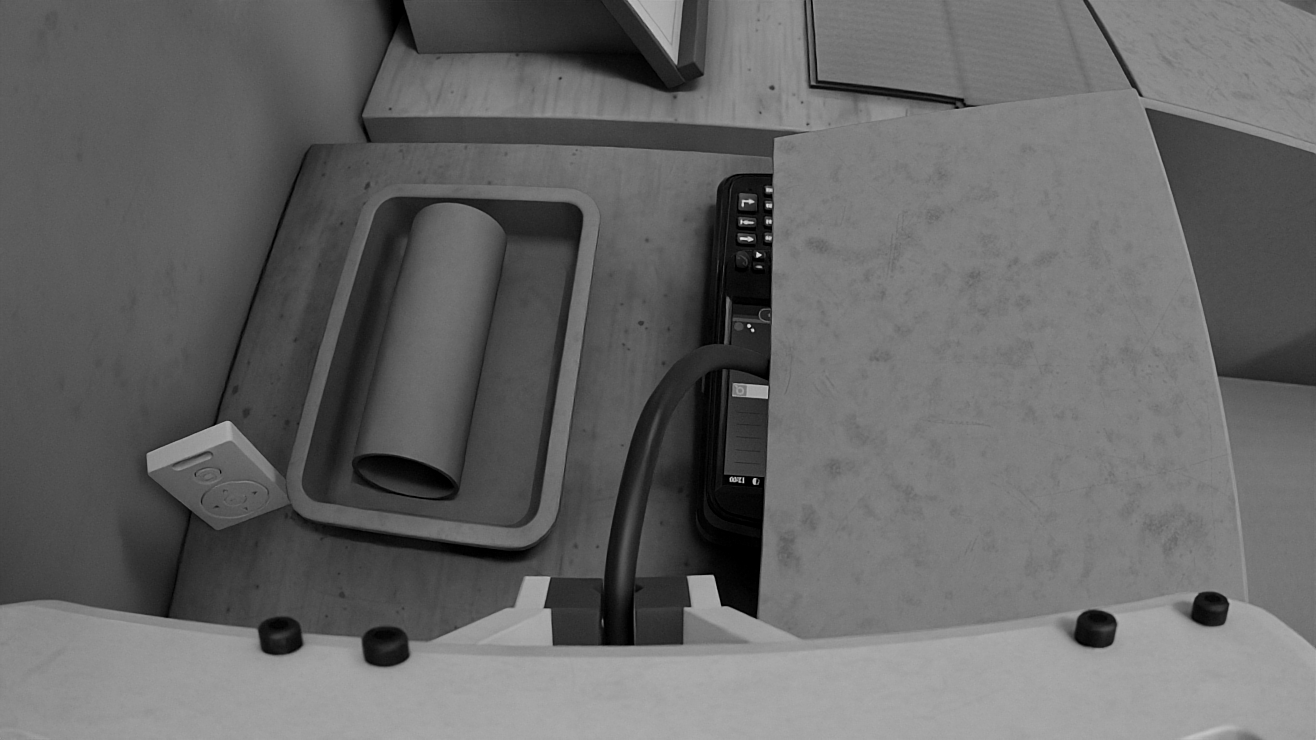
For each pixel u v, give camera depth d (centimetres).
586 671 9.8
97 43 25.0
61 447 25.3
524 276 37.4
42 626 9.7
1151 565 15.6
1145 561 15.7
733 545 29.8
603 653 10.3
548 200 35.9
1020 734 7.7
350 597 31.6
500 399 34.8
